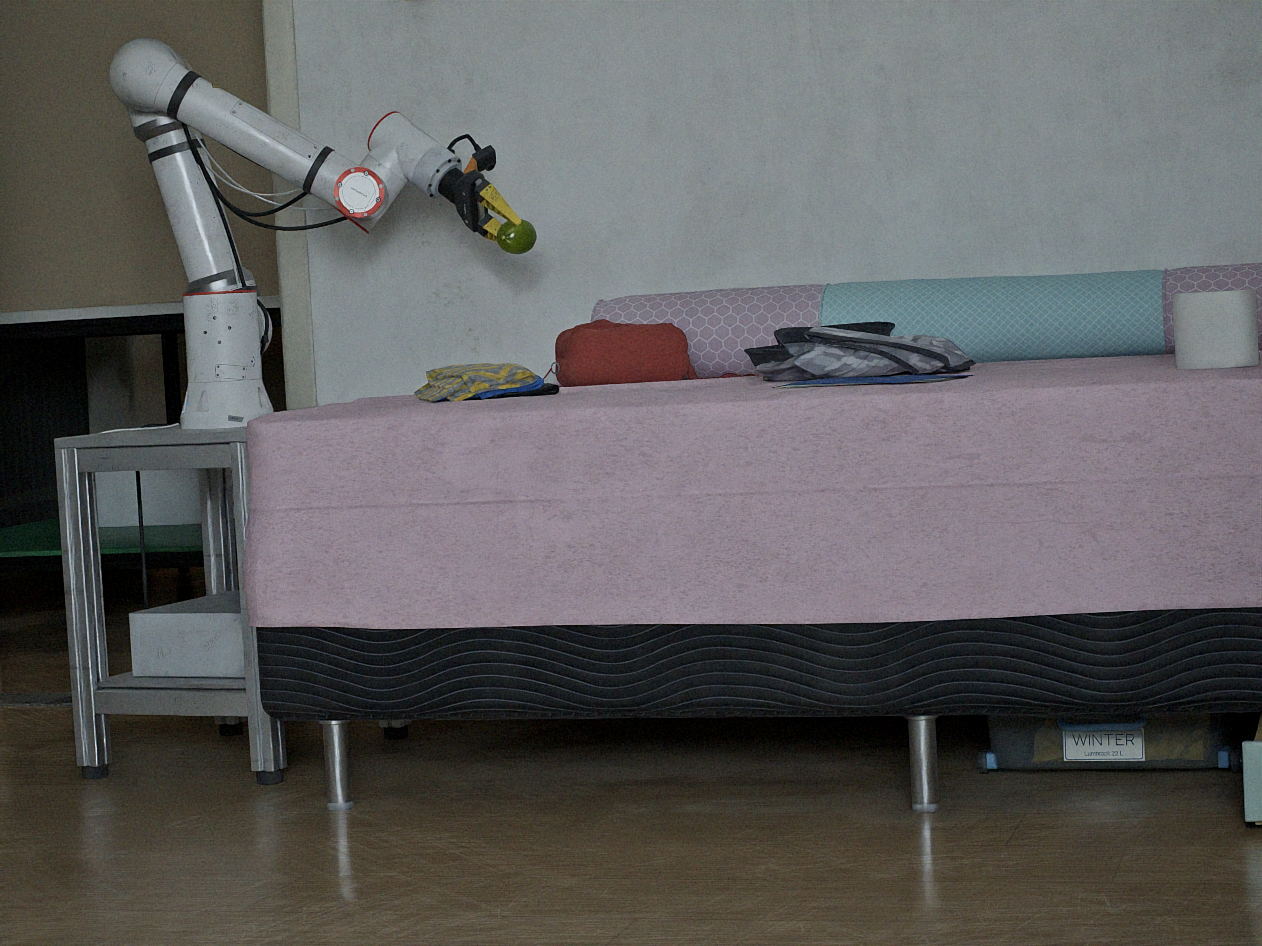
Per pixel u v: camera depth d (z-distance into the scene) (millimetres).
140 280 5414
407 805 3564
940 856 3046
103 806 3682
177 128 4081
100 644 3926
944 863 3006
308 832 3408
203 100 3949
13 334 5520
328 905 2965
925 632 3271
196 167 4094
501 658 3439
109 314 5445
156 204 5391
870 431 3264
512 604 3423
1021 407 3206
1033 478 3208
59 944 2840
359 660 3499
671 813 3403
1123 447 3173
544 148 4397
